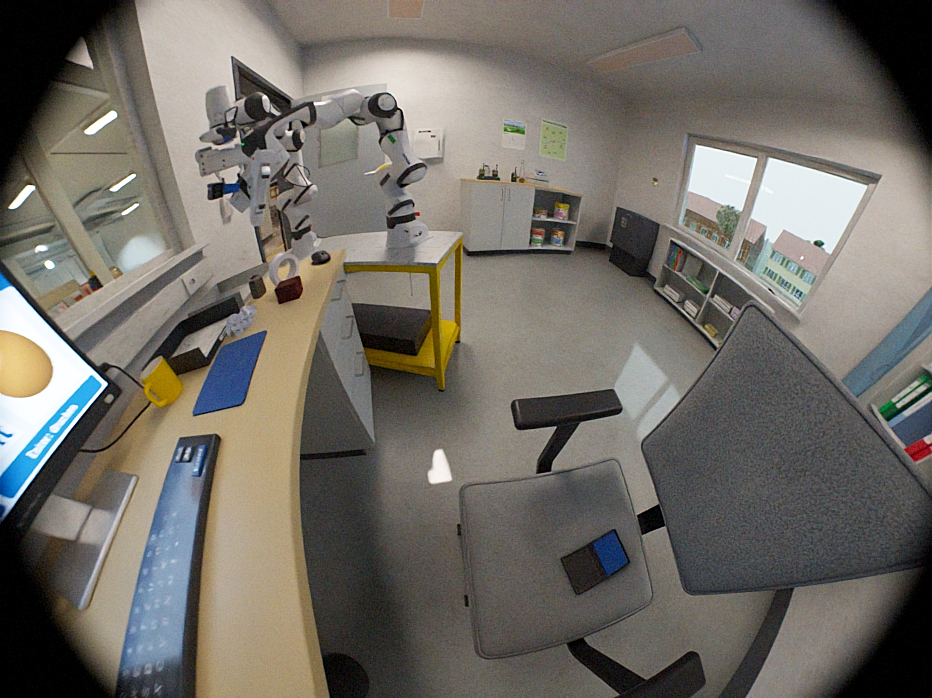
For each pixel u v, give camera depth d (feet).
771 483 0.387
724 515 0.577
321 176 4.956
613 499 1.477
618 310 6.582
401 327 4.102
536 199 8.832
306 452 2.825
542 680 0.794
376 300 6.288
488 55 3.852
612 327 5.885
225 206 1.942
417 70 3.918
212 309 1.444
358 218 6.469
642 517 1.418
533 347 5.141
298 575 0.433
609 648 0.966
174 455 0.499
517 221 7.998
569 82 4.857
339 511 2.468
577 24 1.806
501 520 1.442
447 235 3.528
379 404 3.927
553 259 9.061
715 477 0.740
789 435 0.362
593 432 3.646
